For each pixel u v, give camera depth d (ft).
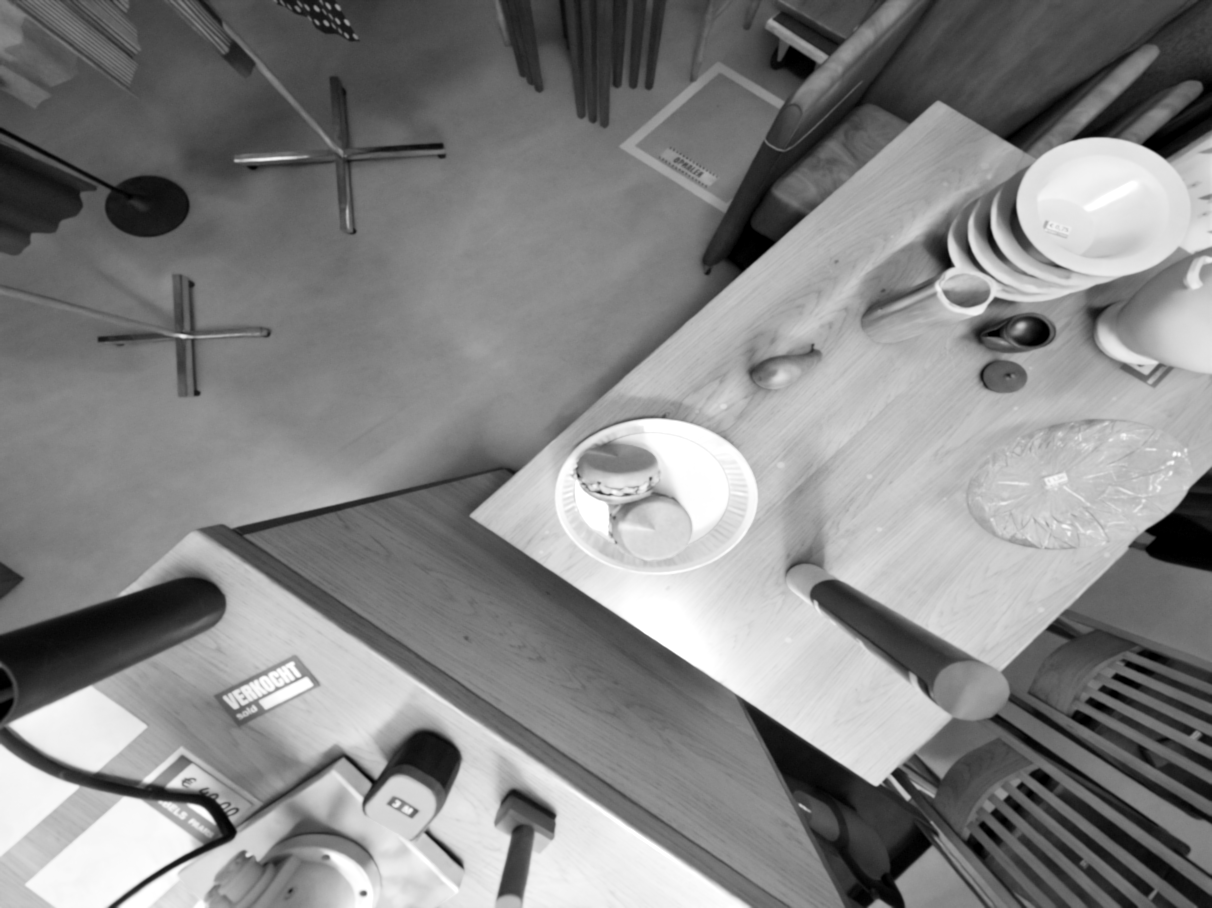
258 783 0.899
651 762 1.137
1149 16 1.698
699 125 4.049
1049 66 1.973
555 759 0.943
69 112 4.065
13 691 0.621
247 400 3.914
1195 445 1.393
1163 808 3.711
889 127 2.478
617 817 0.899
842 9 3.531
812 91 1.915
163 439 3.896
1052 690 2.486
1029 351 1.410
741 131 4.045
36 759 0.885
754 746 1.597
